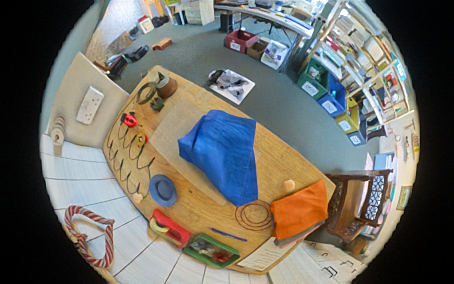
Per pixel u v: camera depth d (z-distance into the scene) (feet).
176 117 1.124
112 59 3.315
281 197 0.962
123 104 1.200
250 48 3.942
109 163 0.982
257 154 1.051
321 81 3.998
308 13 3.528
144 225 0.753
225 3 2.127
